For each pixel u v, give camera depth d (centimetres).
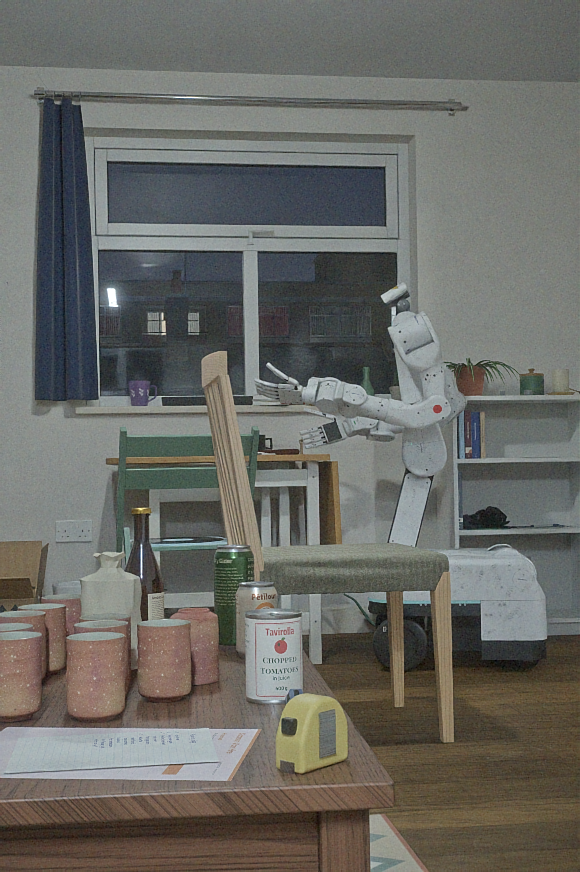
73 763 116.0
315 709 112.3
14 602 422.5
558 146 497.7
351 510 481.5
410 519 405.9
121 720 136.0
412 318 388.4
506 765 266.7
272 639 143.7
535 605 381.4
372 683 367.8
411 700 340.7
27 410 465.2
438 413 385.2
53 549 465.0
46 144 457.9
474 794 243.8
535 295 494.6
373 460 483.3
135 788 107.2
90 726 133.2
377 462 483.5
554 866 200.4
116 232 485.7
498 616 382.1
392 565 288.4
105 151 486.1
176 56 459.5
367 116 487.0
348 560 287.2
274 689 143.6
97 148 486.6
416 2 410.2
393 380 489.4
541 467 490.8
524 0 410.5
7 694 134.8
